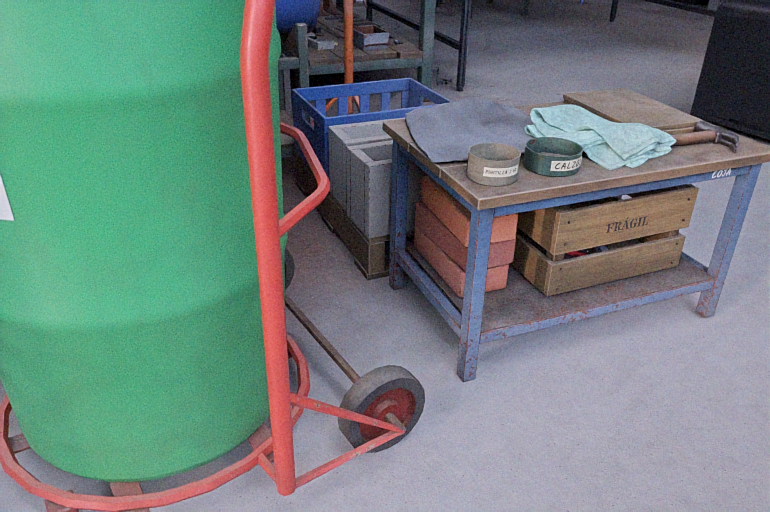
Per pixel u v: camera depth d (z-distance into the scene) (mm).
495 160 1252
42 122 737
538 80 3401
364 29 3065
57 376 929
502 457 1191
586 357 1445
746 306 1631
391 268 1644
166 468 1040
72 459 1023
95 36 708
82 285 846
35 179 771
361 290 1658
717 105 2730
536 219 1411
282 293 864
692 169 1294
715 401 1332
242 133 878
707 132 1384
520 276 1506
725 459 1200
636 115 1474
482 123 1437
